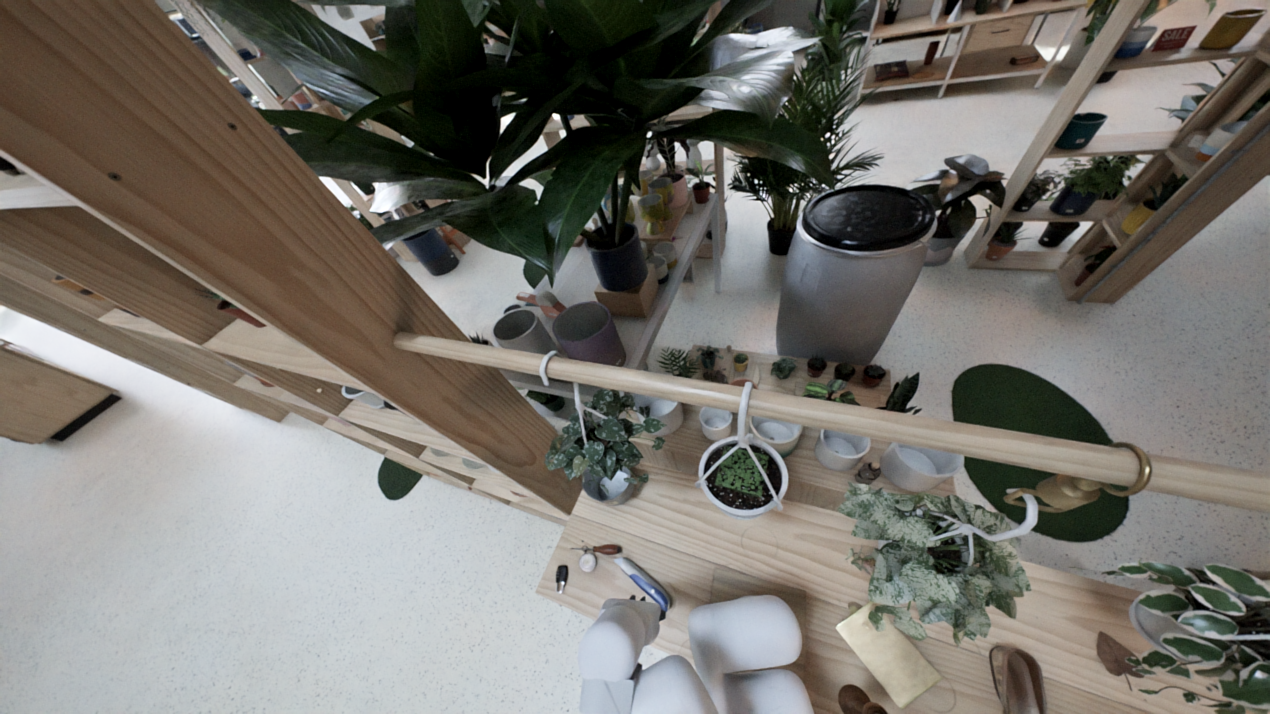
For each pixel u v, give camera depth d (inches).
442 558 69.86
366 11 302.30
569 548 38.67
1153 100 117.97
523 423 36.50
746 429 40.69
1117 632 27.00
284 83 343.64
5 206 15.66
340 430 58.83
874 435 13.55
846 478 35.35
